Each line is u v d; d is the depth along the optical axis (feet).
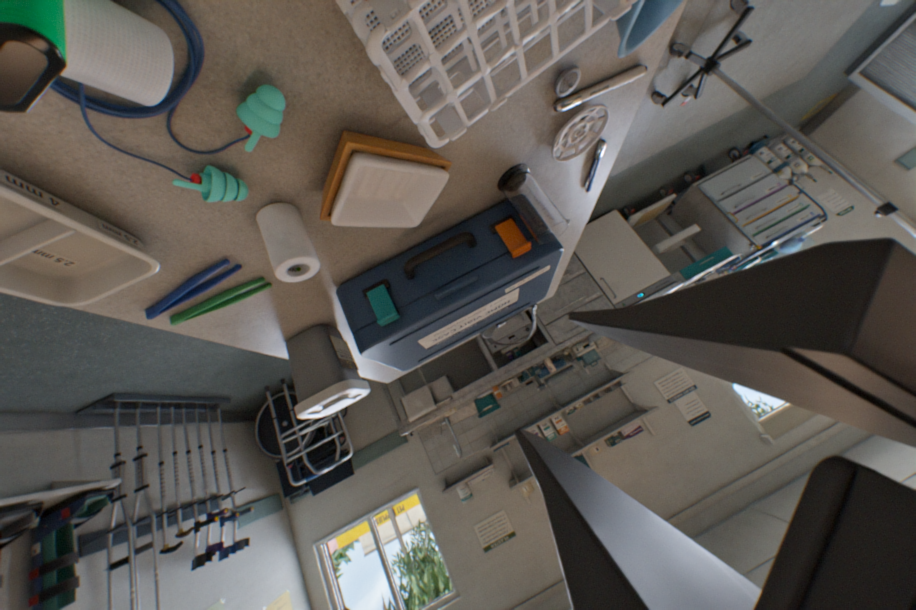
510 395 10.412
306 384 1.908
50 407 5.826
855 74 9.182
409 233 1.677
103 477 6.242
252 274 1.405
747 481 8.843
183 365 6.631
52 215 0.777
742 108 8.397
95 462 6.240
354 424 10.721
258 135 0.858
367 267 1.765
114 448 6.643
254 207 1.129
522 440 0.383
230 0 0.683
